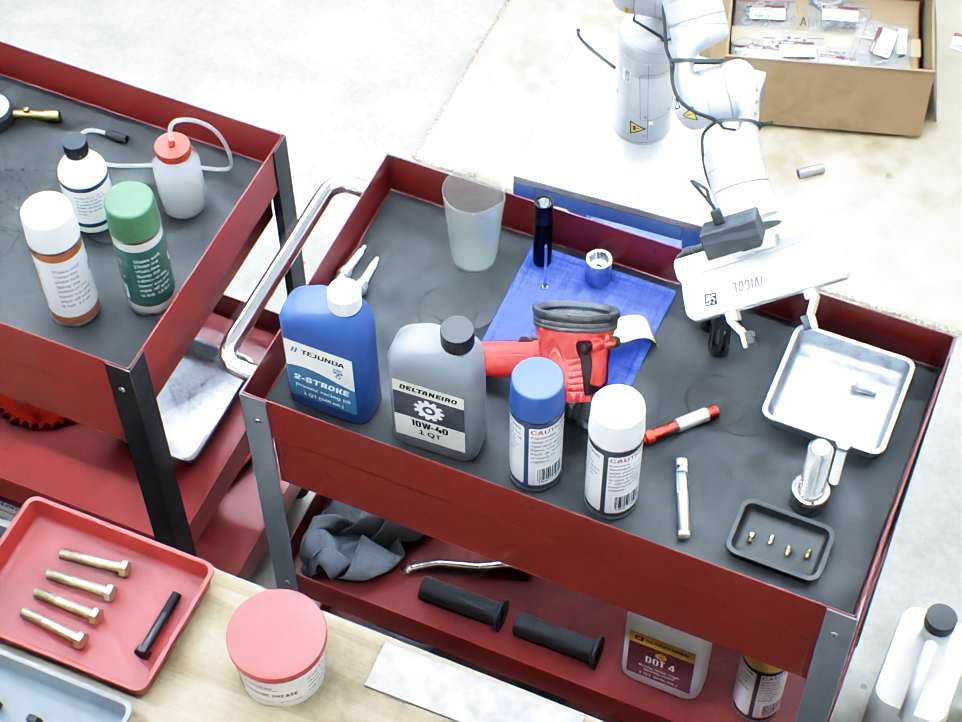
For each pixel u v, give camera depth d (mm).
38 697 2271
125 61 3921
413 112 3829
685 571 2221
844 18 3830
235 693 2272
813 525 2271
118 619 2329
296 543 2736
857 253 3592
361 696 2267
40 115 2678
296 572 2731
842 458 2272
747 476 2331
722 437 2365
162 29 3974
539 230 2464
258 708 2260
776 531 2282
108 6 4015
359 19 3985
